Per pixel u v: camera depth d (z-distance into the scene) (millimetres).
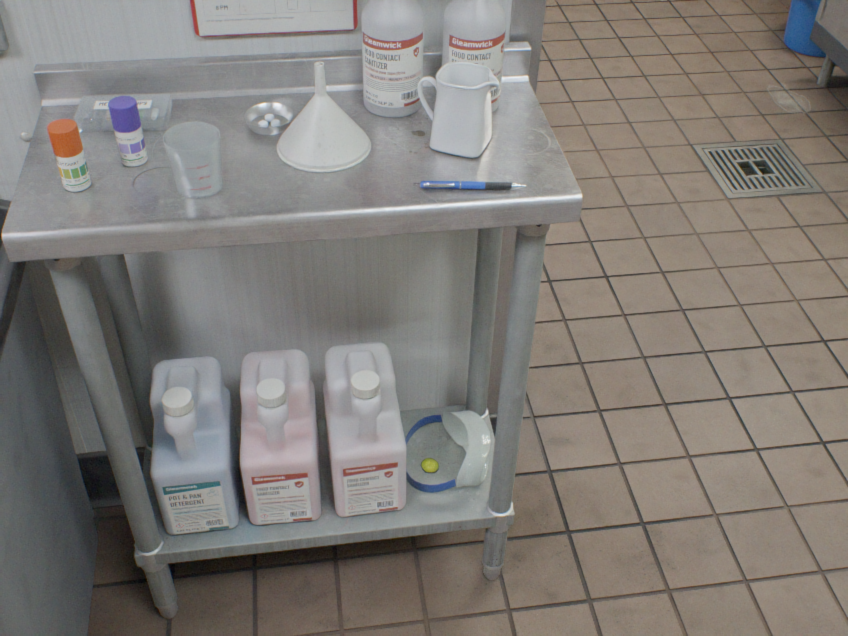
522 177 1201
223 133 1266
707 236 2664
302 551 1848
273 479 1540
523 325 1356
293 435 1555
